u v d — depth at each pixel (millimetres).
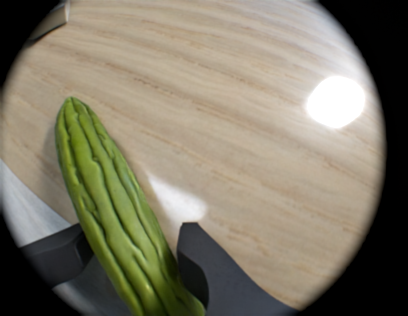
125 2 195
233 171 118
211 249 69
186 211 111
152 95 142
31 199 118
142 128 132
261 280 95
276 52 155
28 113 143
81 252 82
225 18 174
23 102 148
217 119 132
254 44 159
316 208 107
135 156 125
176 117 134
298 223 105
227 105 136
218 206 111
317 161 118
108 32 175
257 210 109
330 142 123
